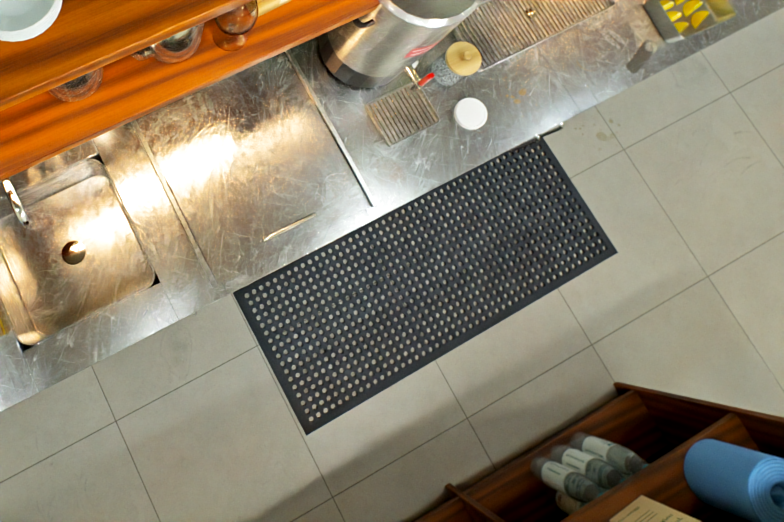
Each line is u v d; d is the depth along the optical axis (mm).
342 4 1101
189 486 2132
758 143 2551
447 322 2300
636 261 2405
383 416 2220
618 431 2144
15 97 722
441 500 2163
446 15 1162
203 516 2112
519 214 2414
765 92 2609
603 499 1726
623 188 2474
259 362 2242
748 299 2392
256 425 2191
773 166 2530
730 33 1649
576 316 2342
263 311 2275
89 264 1607
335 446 2188
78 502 2102
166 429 2172
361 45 1336
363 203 1467
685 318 2362
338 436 2196
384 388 2240
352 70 1464
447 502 2074
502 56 1573
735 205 2481
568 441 2128
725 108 2582
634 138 2528
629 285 2381
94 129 1022
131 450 2150
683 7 1655
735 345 2347
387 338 2275
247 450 2169
